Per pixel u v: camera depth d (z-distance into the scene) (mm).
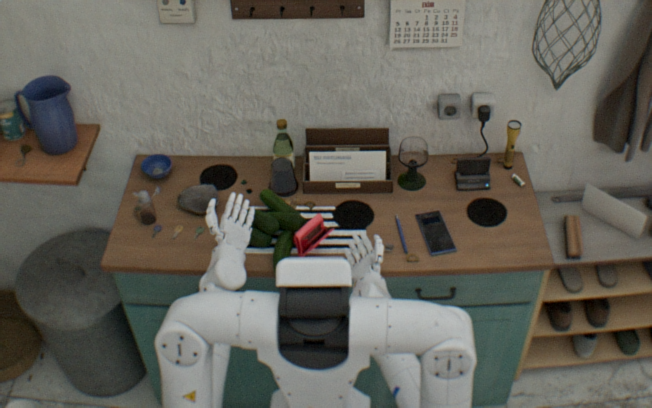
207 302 1179
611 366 2391
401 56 2044
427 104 2129
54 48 2039
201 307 1173
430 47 2029
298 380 1187
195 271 1833
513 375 2120
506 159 2128
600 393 2297
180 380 1164
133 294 1911
